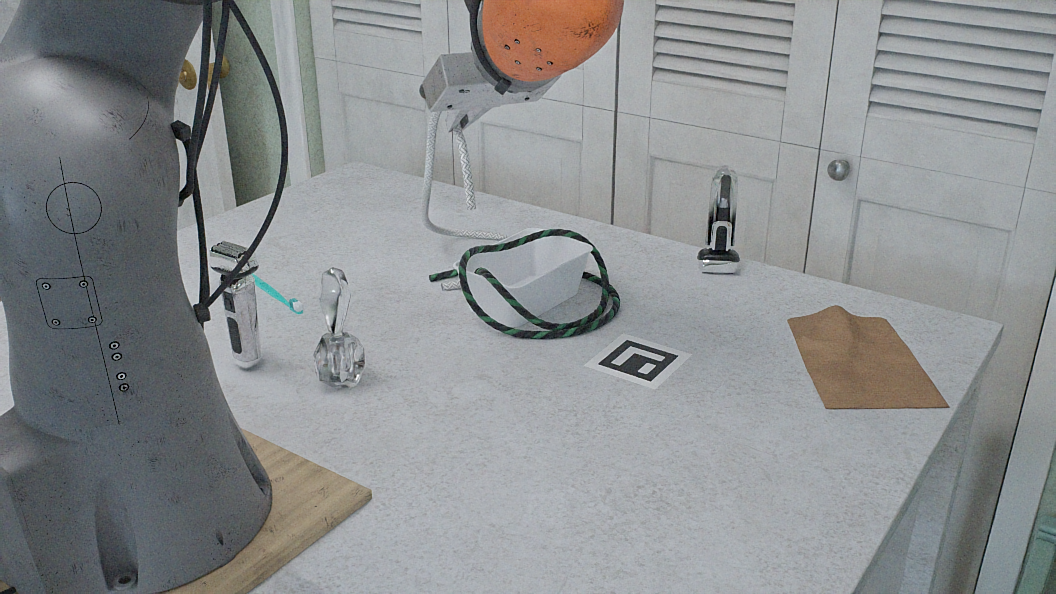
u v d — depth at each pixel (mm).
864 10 1482
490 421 1146
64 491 838
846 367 1244
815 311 1381
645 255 1549
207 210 2266
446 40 1947
